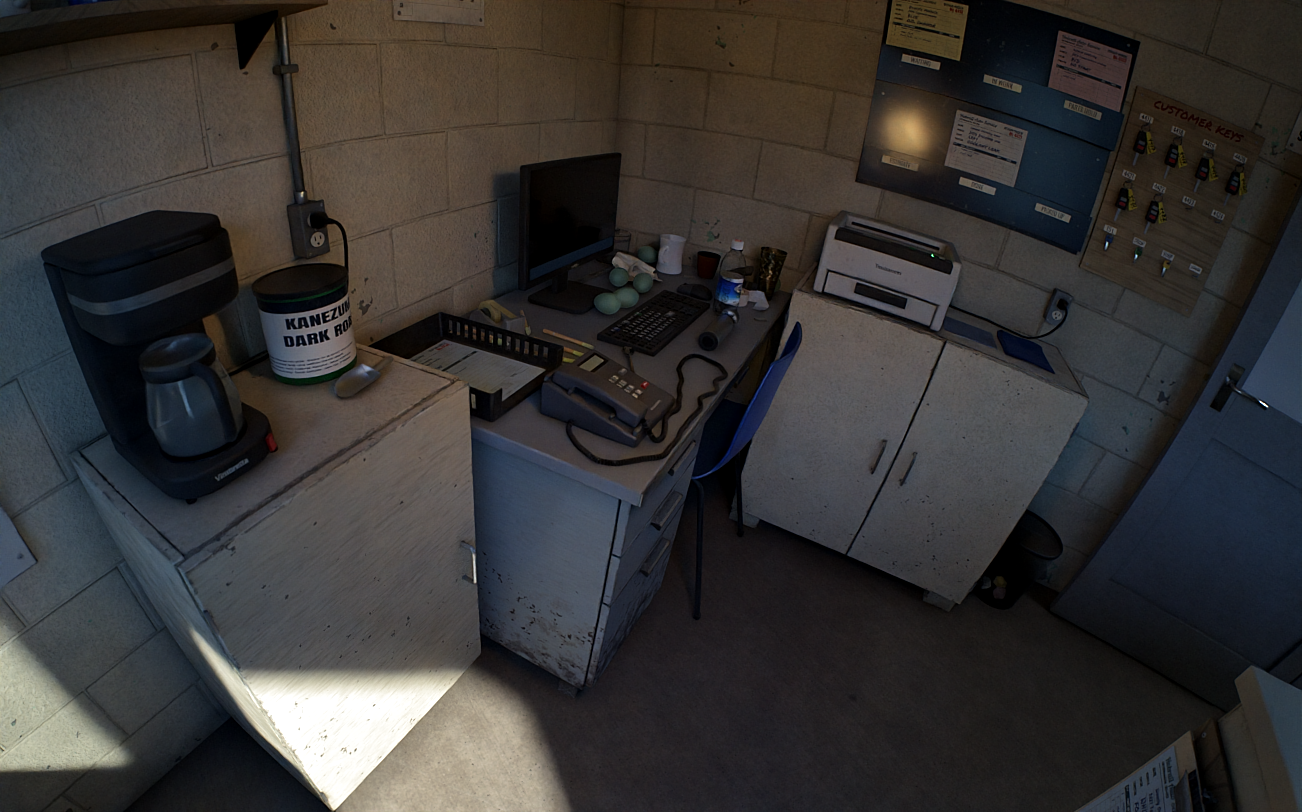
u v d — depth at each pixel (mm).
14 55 460
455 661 1315
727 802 1173
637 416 956
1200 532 1057
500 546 1219
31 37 413
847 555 1696
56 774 902
